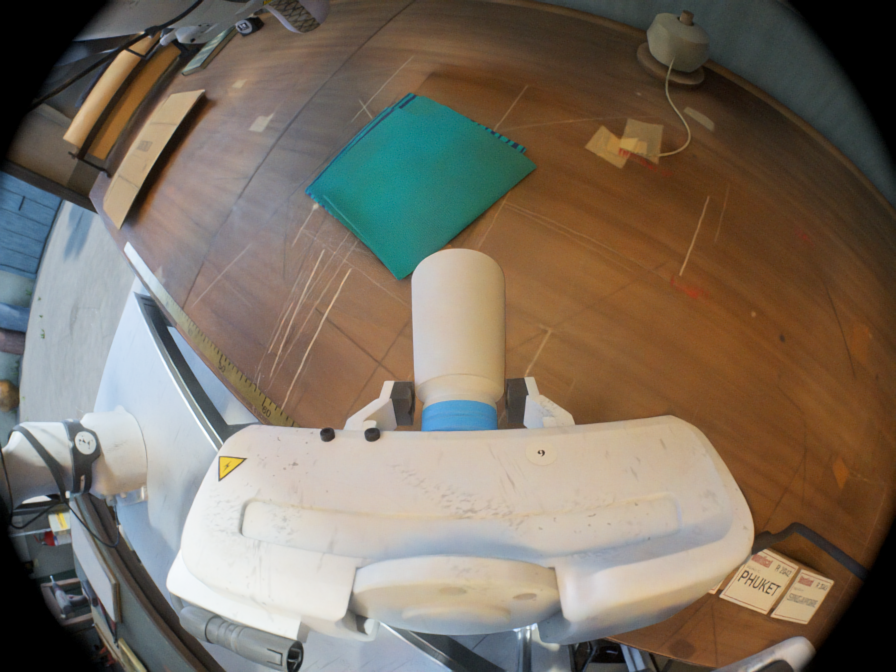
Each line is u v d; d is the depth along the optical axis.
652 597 0.053
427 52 0.374
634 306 0.276
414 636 0.277
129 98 0.539
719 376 0.249
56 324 2.460
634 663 0.406
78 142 0.462
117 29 0.069
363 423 0.137
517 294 0.300
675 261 0.272
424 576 0.061
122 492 0.345
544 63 0.331
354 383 0.323
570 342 0.285
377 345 0.323
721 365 0.250
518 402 0.153
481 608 0.066
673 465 0.094
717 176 0.268
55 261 2.900
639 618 0.063
